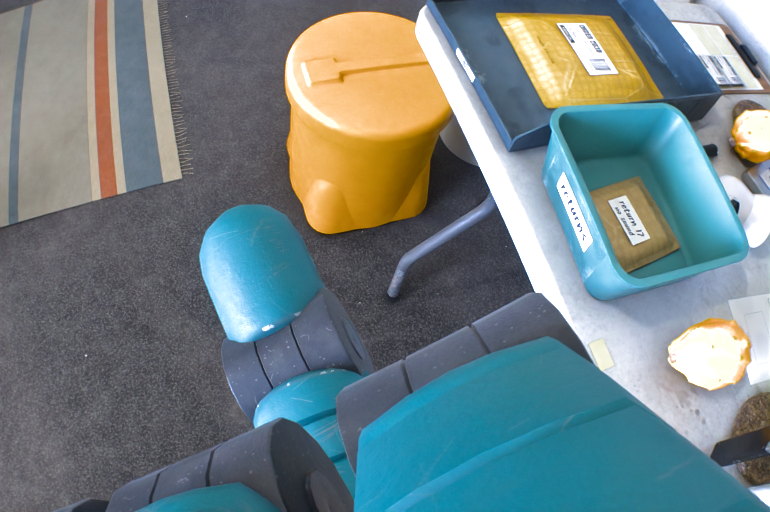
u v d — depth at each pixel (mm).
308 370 136
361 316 1294
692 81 699
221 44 1605
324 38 1127
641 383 520
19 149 1340
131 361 1159
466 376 54
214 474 63
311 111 1043
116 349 1164
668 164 610
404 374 66
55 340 1144
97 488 1018
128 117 1437
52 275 1210
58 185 1313
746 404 513
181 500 55
